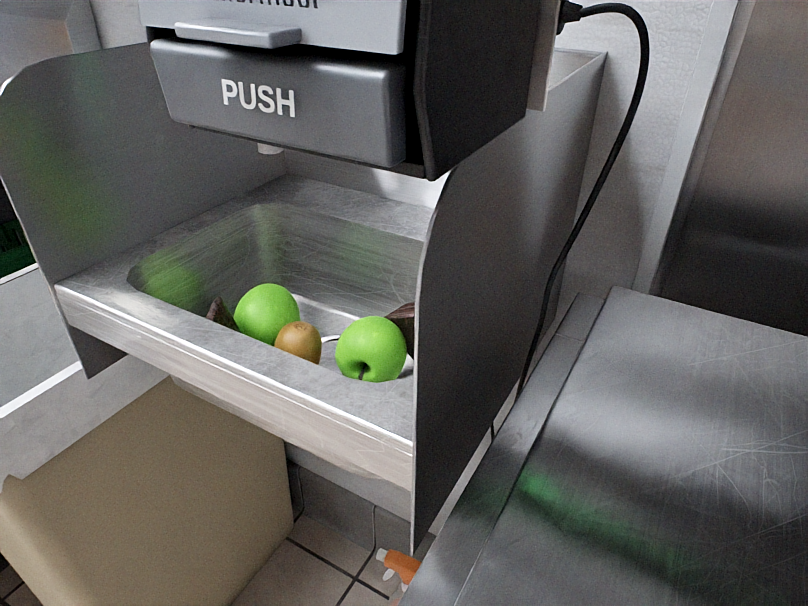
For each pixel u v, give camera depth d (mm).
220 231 671
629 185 588
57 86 496
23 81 471
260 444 1052
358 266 692
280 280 761
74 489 704
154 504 844
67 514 707
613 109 559
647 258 615
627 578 275
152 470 818
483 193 342
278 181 771
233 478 1008
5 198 860
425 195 698
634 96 280
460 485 996
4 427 587
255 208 706
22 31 899
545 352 493
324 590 1174
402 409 405
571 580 274
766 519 303
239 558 1114
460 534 343
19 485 636
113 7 844
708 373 404
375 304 704
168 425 818
